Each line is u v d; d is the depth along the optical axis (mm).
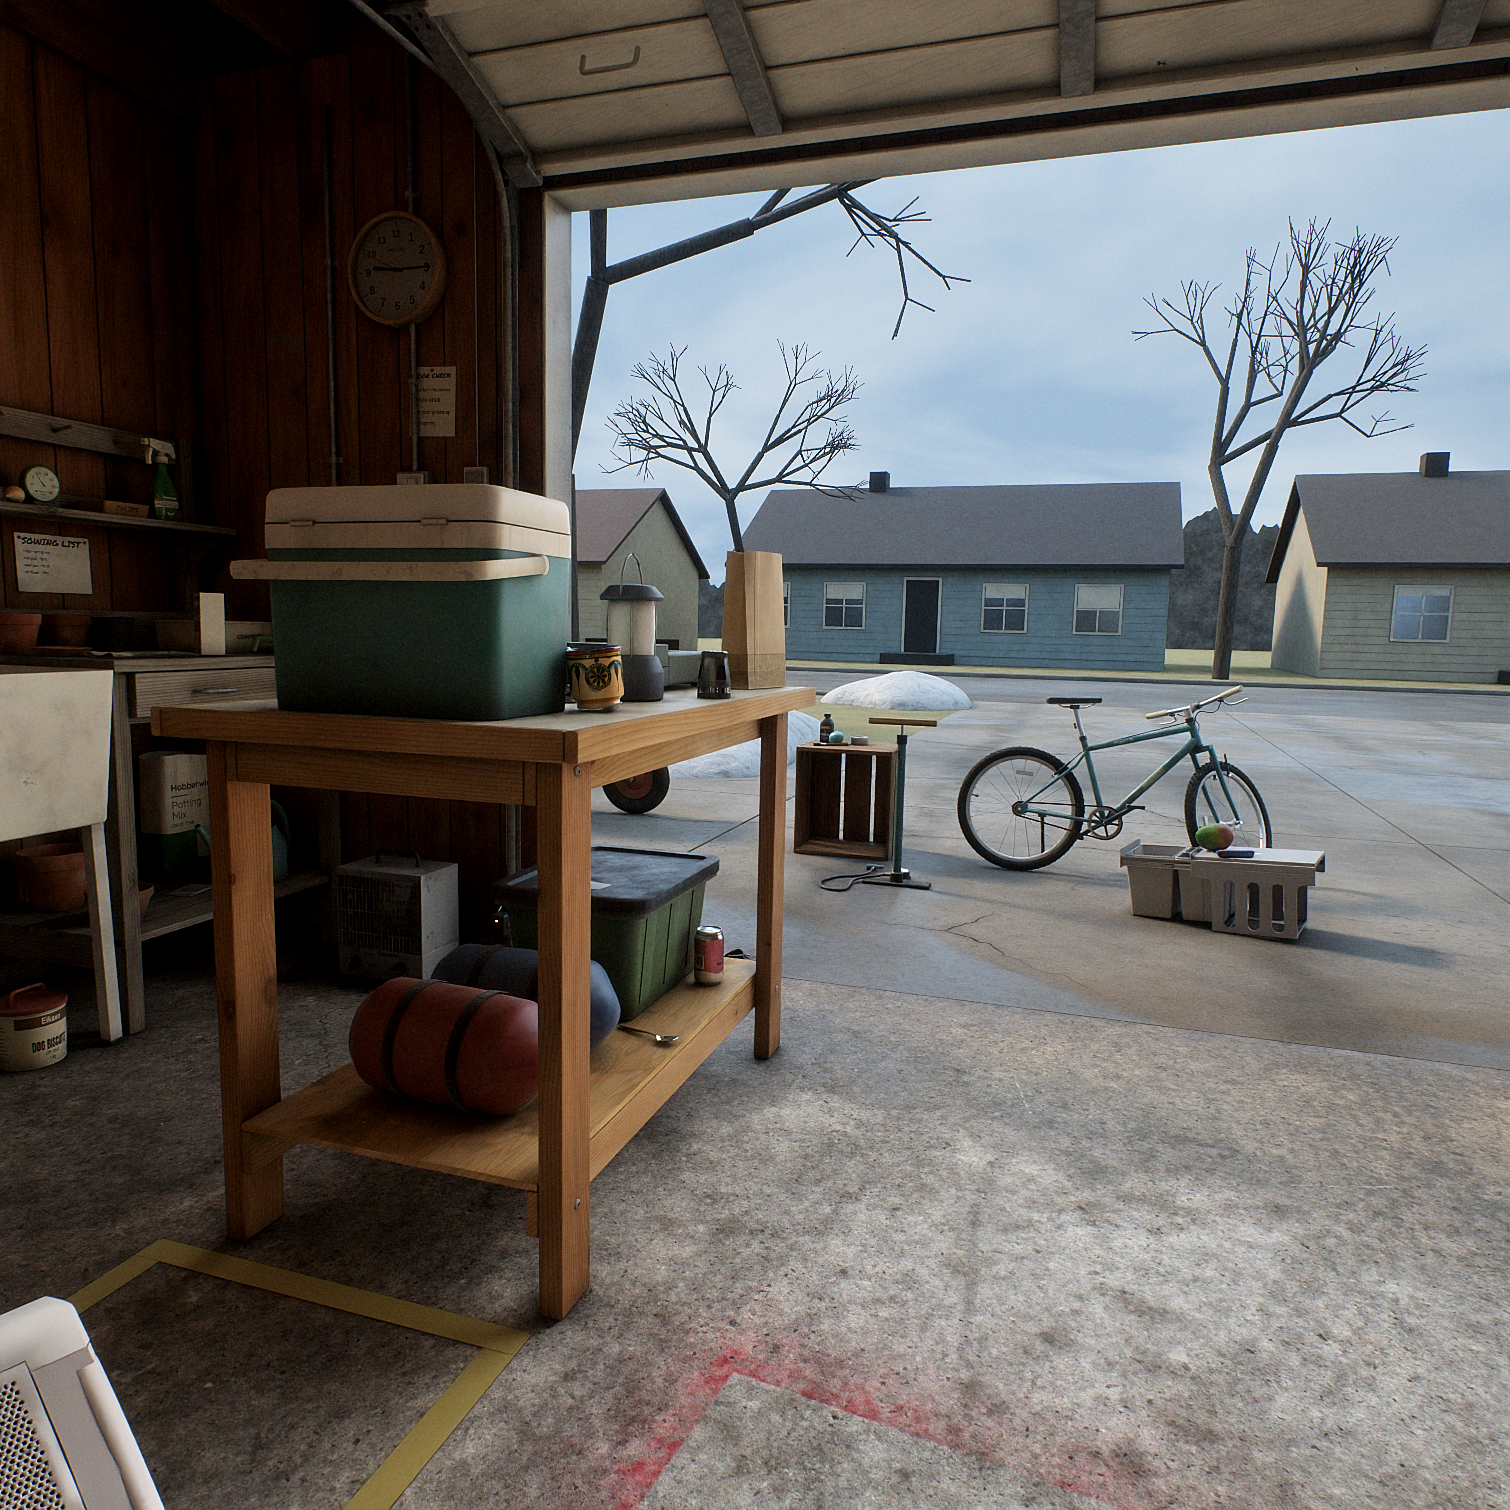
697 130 2552
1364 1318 1551
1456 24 2017
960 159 2584
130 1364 1401
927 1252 1691
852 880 4114
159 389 3104
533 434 2903
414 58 2891
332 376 3064
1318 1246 1731
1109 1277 1636
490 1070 1614
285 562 1439
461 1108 1664
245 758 1571
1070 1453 1284
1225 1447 1299
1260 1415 1353
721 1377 1401
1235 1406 1368
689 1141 2037
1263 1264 1679
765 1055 2431
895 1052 2486
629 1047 1979
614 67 2294
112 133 2913
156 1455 1251
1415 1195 1897
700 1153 1992
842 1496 1213
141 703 2443
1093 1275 1640
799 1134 2075
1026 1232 1754
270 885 1684
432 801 3138
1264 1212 1830
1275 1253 1709
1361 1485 1245
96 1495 931
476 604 1427
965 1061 2443
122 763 2425
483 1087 1619
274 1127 1641
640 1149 2002
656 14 2240
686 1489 1218
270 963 1694
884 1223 1771
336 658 1508
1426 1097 2304
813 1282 1608
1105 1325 1522
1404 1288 1624
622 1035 2036
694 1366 1420
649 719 1550
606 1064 1901
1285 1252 1713
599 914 2037
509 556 1451
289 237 3078
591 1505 1193
